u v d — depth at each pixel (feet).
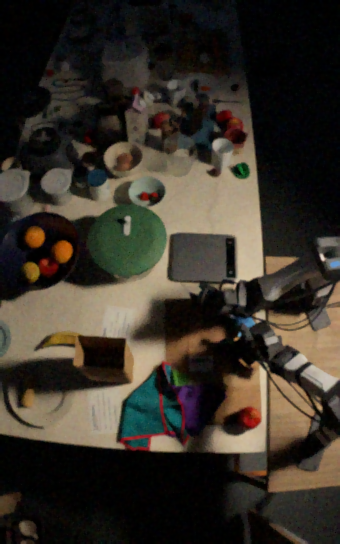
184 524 6.285
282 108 9.851
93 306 4.662
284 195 8.803
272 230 8.467
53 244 4.907
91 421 4.166
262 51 10.818
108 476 6.625
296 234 8.437
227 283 4.771
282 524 6.237
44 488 6.490
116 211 4.581
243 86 6.035
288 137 9.460
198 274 4.741
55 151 4.967
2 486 6.455
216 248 4.866
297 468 3.944
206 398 4.233
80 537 6.141
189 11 6.949
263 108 9.829
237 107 5.841
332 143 9.434
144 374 4.373
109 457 6.762
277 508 6.367
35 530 5.269
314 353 4.435
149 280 4.783
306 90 10.173
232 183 5.297
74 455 6.759
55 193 4.807
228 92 5.971
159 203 5.175
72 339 4.404
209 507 6.410
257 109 9.809
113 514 6.345
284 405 4.219
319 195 8.822
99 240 4.433
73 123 5.669
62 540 6.098
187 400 4.133
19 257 4.729
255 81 10.243
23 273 4.379
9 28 10.633
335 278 3.477
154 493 6.515
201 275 4.737
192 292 4.729
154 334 4.543
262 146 9.327
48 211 5.112
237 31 6.675
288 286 3.615
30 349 4.461
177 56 6.326
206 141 5.555
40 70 10.518
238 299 3.782
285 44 11.024
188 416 4.093
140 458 6.765
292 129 9.569
